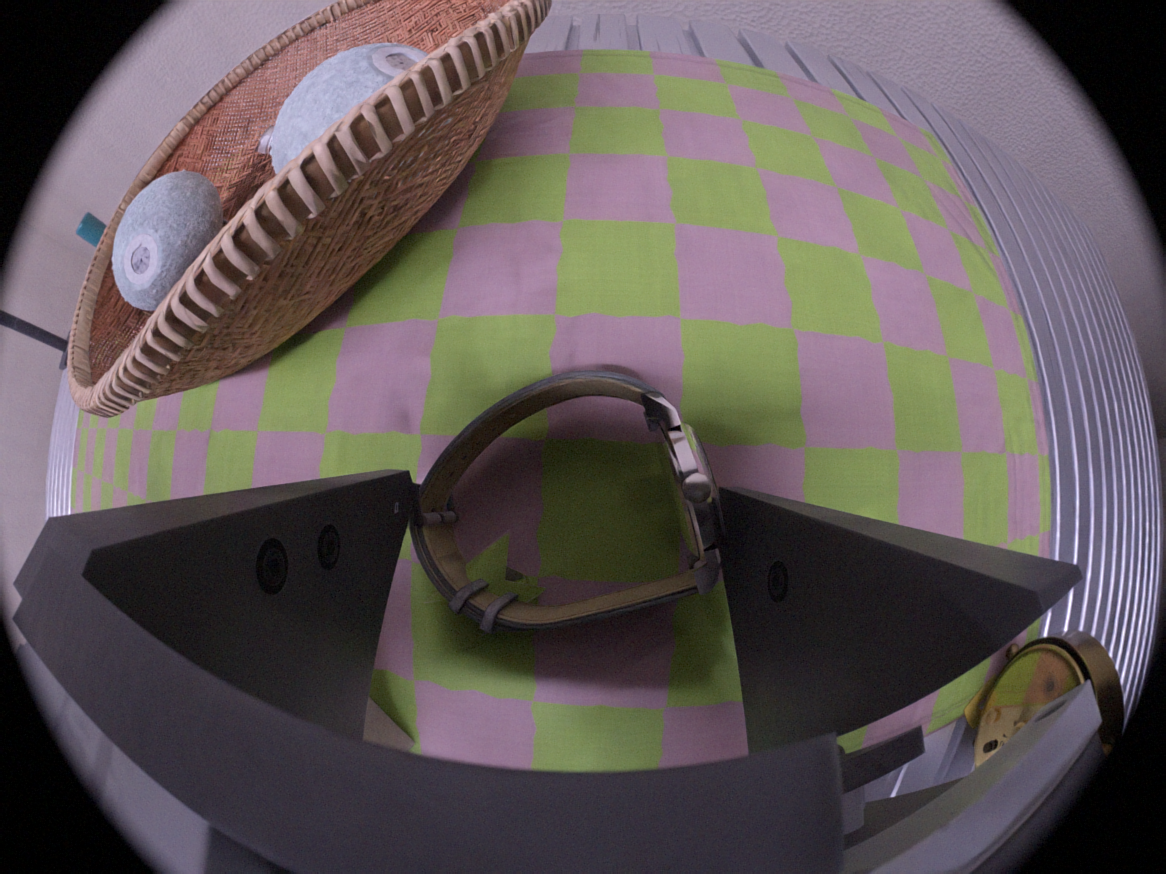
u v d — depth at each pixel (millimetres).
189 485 135
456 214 148
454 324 139
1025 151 165
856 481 122
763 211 142
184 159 127
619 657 117
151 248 91
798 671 60
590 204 145
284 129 84
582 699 114
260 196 55
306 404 137
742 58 170
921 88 193
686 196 144
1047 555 105
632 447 128
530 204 147
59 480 155
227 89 117
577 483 127
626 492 126
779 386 129
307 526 57
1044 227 143
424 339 138
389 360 138
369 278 145
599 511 125
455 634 115
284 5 125
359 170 70
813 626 59
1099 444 112
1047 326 127
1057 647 57
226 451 137
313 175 62
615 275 139
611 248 141
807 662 58
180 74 127
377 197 90
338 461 132
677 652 116
